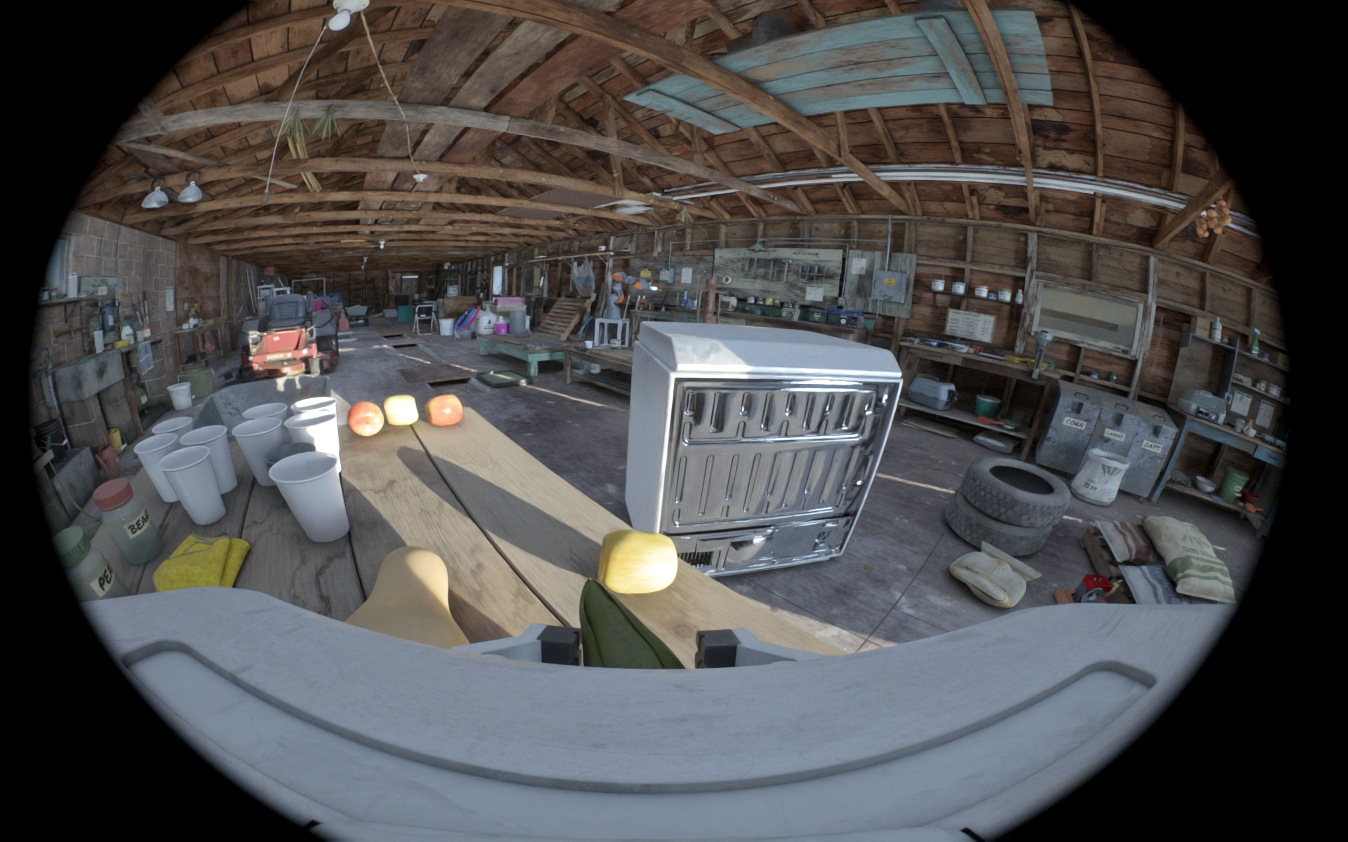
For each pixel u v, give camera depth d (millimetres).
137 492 289
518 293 9962
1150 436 1510
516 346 4527
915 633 973
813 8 1423
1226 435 959
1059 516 1197
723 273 5055
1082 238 2013
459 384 4012
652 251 6090
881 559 1414
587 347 3897
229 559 254
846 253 3817
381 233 5963
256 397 1390
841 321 3665
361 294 14262
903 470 2310
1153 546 823
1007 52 585
